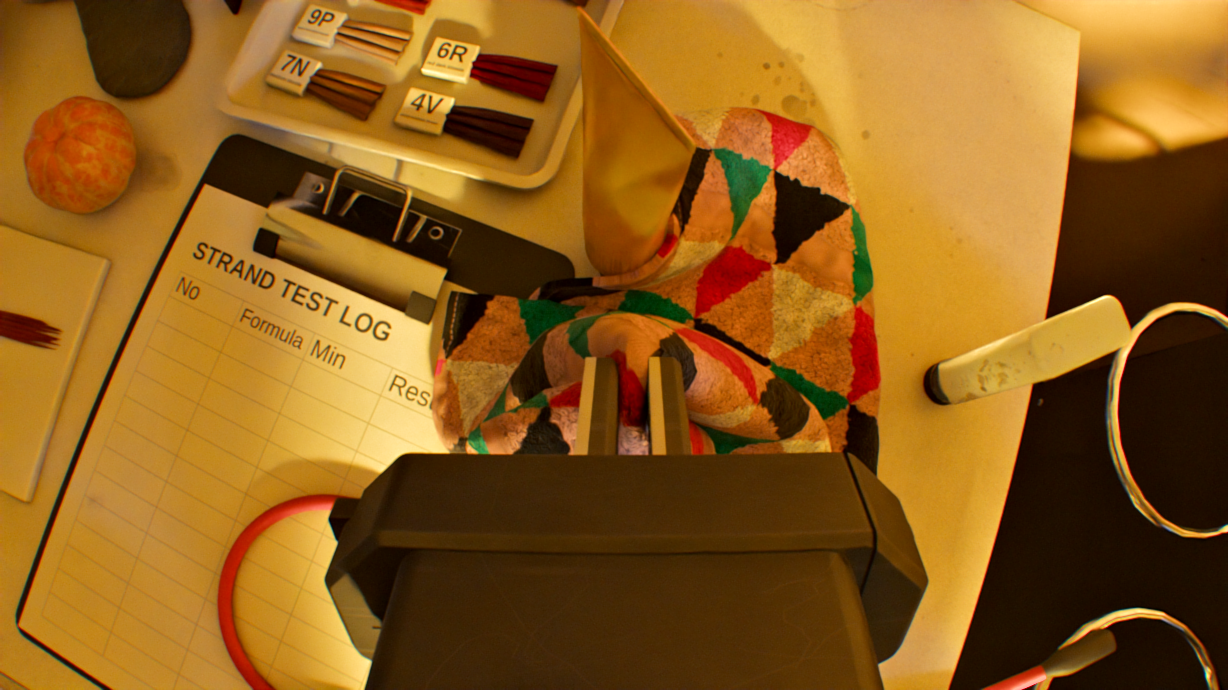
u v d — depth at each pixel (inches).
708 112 13.51
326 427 13.87
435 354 14.16
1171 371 19.55
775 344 14.08
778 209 14.23
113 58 15.30
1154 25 14.72
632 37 15.68
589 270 14.68
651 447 6.62
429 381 14.07
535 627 4.39
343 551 5.26
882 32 15.85
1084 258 26.73
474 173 14.11
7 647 13.02
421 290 14.14
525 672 4.11
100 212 14.85
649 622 4.42
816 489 5.24
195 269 14.43
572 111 14.38
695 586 4.65
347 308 14.31
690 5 15.87
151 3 15.59
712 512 5.08
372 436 13.86
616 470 5.47
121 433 13.77
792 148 13.84
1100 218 23.62
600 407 7.04
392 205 14.71
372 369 14.09
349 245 14.21
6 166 15.08
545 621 4.43
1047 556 23.24
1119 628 18.08
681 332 9.72
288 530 13.50
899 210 15.02
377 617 5.43
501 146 14.79
